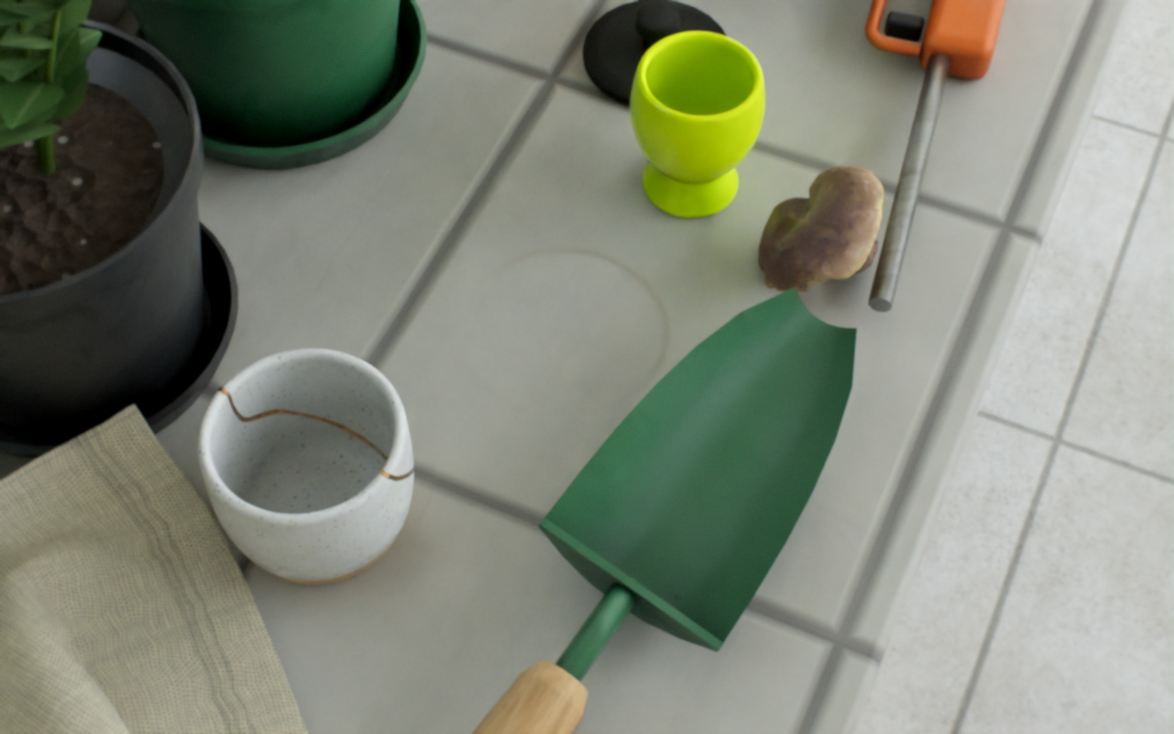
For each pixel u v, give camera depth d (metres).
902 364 0.647
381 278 0.671
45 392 0.590
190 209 0.563
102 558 0.596
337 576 0.581
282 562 0.566
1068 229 1.770
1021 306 1.714
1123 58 1.909
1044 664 1.493
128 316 0.571
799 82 0.730
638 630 0.584
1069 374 1.667
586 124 0.717
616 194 0.695
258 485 0.609
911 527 0.607
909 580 0.596
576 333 0.656
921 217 0.687
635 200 0.693
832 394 0.613
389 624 0.586
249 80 0.660
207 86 0.671
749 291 0.667
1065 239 1.762
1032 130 0.714
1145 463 1.608
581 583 0.595
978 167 0.702
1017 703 1.472
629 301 0.664
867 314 0.660
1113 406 1.645
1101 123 1.854
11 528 0.601
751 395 0.619
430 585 0.595
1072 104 0.722
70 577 0.591
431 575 0.597
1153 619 1.517
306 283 0.670
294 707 0.566
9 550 0.598
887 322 0.658
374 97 0.709
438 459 0.624
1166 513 1.578
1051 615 1.519
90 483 0.607
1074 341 1.689
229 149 0.685
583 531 0.585
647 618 0.580
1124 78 1.891
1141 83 1.887
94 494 0.608
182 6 0.625
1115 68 1.900
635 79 0.649
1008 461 1.611
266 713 0.565
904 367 0.646
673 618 0.560
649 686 0.573
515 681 0.540
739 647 0.581
